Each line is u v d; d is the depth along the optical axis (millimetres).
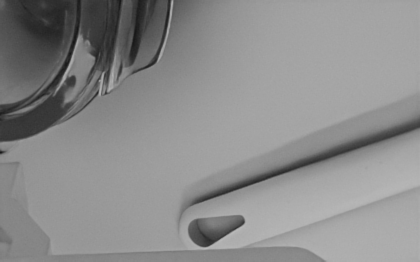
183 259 181
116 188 411
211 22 365
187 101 381
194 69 375
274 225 368
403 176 334
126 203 411
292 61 354
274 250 183
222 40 365
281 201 362
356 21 337
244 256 181
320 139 358
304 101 356
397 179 335
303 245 375
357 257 365
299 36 350
